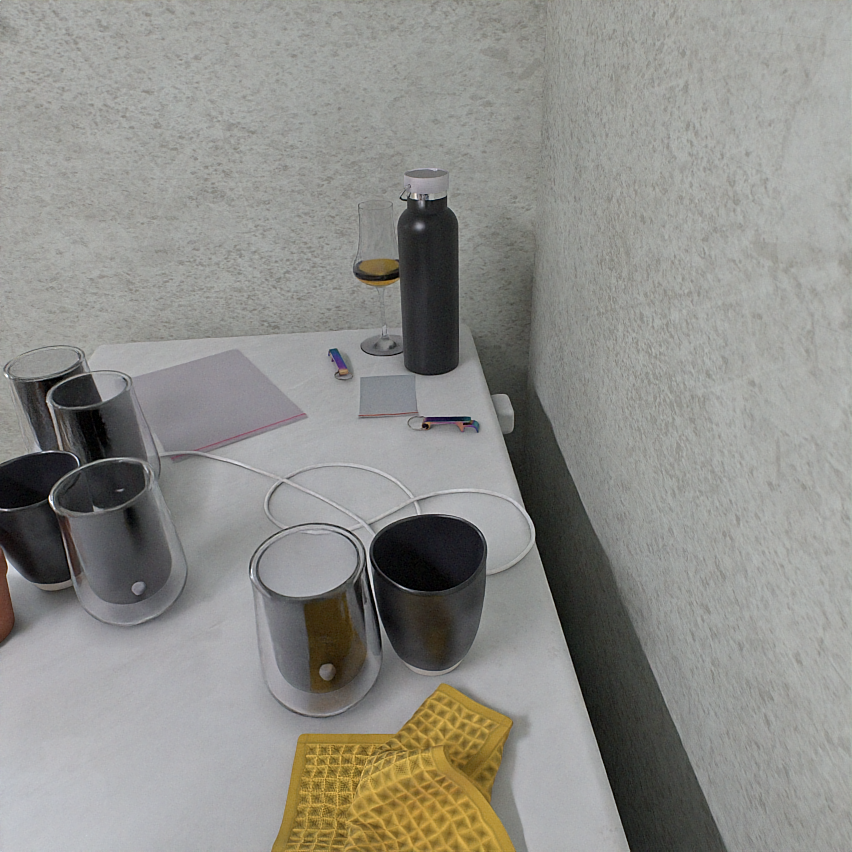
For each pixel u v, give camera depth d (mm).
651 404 639
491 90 953
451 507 710
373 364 969
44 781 481
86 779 481
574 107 817
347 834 439
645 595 687
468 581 482
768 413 444
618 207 692
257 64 916
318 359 986
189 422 858
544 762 482
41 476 637
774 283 427
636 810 758
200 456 797
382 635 577
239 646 572
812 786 422
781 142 410
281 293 1079
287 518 703
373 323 1116
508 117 972
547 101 938
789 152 403
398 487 740
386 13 897
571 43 812
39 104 922
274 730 508
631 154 648
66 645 578
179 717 519
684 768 617
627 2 634
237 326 1101
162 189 988
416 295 882
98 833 451
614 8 667
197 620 596
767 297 436
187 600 615
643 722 717
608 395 761
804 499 411
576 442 904
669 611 628
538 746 492
